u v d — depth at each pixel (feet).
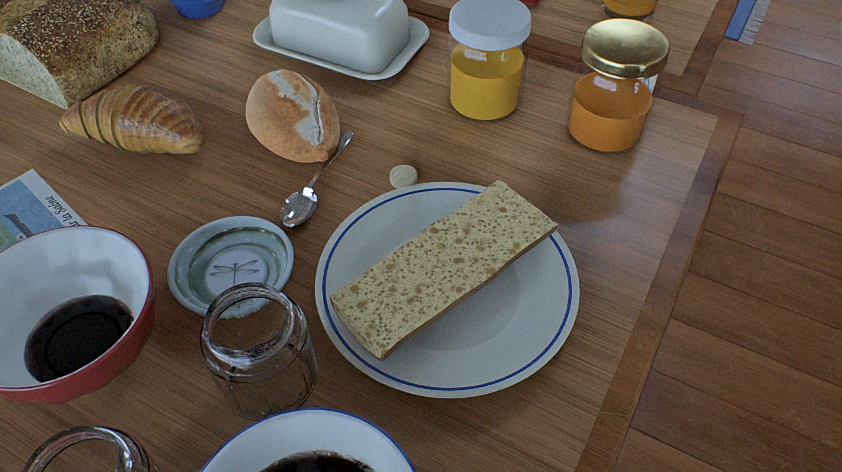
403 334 1.480
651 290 1.719
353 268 1.715
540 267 1.710
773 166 5.441
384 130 2.122
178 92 2.258
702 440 3.961
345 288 1.559
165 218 1.892
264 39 2.391
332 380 1.561
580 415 1.498
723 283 4.695
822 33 6.653
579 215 1.883
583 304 1.690
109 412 1.513
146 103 1.954
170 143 1.940
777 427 4.006
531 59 2.357
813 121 5.795
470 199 1.852
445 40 2.437
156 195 1.950
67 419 1.503
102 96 2.004
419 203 1.848
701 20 2.509
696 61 2.347
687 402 4.118
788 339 4.397
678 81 2.274
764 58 6.390
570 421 1.489
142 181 1.987
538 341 1.560
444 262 1.606
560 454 1.441
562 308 1.615
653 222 1.864
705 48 2.397
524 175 1.987
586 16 2.531
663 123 2.132
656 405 4.108
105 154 2.065
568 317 1.593
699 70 2.313
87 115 1.975
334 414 1.253
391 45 2.278
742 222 5.056
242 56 2.387
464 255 1.621
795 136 5.672
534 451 1.446
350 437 1.280
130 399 1.534
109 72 2.248
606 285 1.727
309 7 2.235
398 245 1.792
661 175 1.982
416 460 1.436
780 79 6.178
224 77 2.309
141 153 2.012
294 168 2.016
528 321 1.614
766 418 4.046
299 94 1.957
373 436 1.241
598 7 2.571
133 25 2.278
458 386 1.483
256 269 1.733
